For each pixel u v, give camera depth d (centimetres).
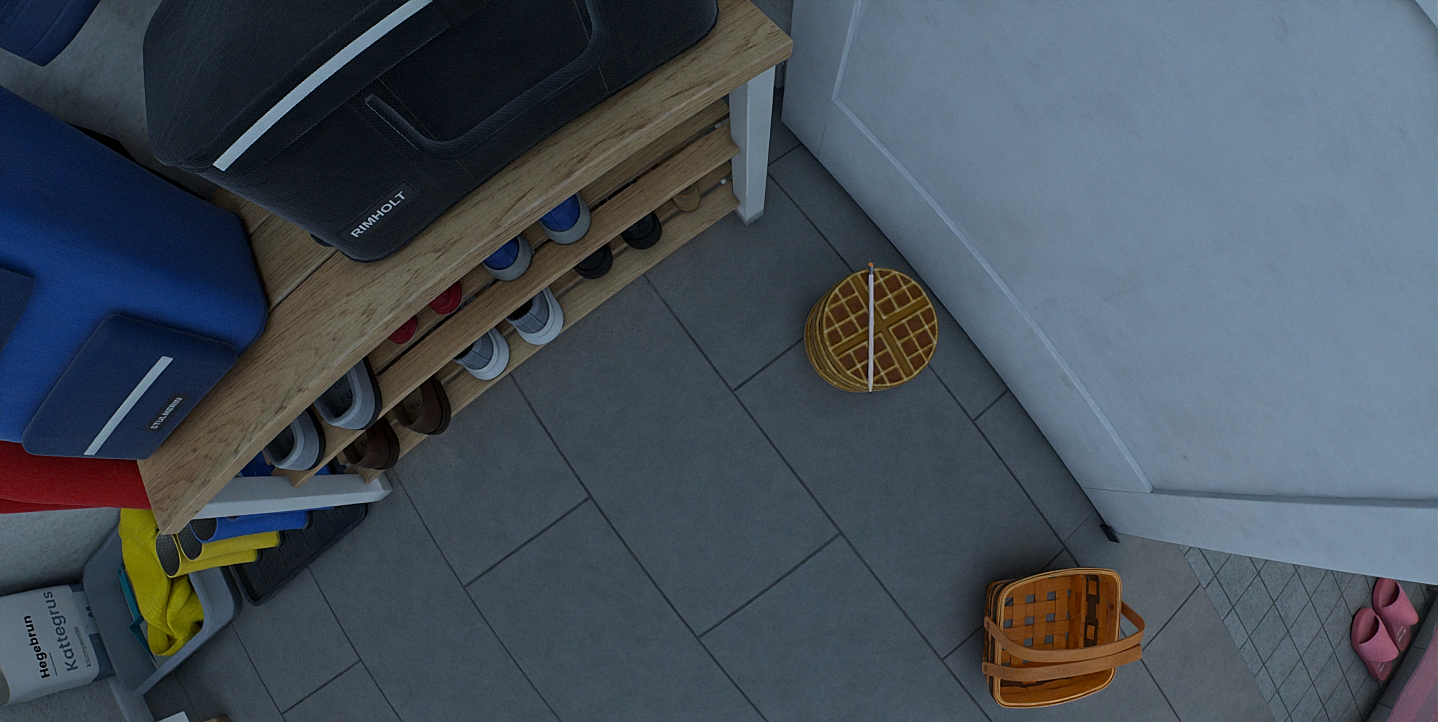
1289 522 42.6
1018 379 83.9
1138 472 67.1
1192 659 77.9
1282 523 43.7
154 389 35.1
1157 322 50.3
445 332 67.7
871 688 80.0
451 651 81.5
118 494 48.2
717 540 85.7
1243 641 77.8
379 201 40.0
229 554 74.9
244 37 23.9
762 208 93.7
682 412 90.1
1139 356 55.9
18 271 19.8
